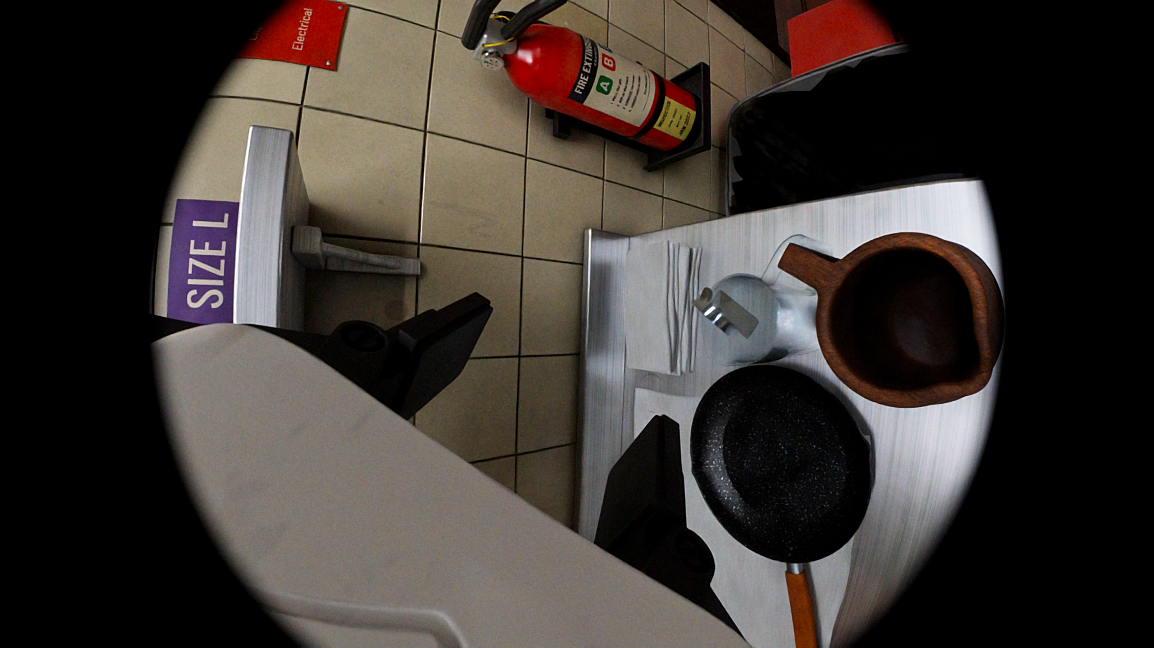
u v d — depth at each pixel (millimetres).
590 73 479
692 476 543
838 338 251
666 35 745
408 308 488
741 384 464
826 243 396
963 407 281
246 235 219
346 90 430
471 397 541
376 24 442
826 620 363
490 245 549
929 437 305
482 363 549
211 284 245
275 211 229
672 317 514
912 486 313
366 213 454
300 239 273
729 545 484
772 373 424
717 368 514
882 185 1009
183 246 232
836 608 357
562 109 521
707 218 831
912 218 323
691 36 791
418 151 486
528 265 585
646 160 720
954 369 278
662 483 87
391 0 448
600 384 644
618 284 659
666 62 746
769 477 437
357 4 424
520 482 591
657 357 522
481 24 405
